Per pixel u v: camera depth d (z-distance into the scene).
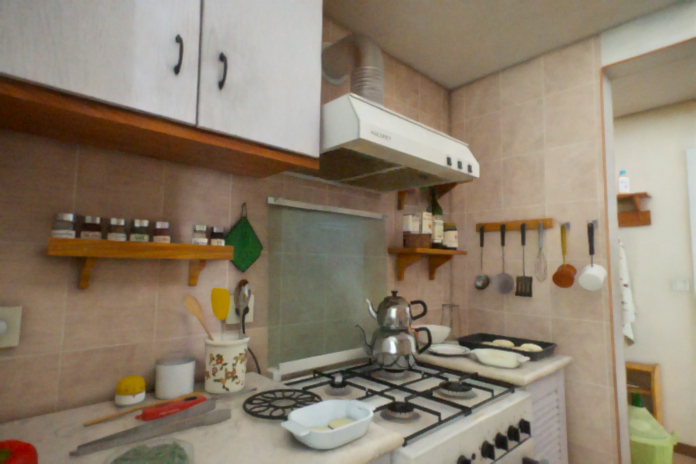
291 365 1.252
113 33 0.716
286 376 1.317
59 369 0.898
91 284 0.948
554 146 1.724
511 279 1.787
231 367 1.011
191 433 0.771
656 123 2.873
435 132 1.263
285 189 1.355
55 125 0.824
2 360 0.834
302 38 1.023
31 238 0.876
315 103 1.042
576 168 1.653
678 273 2.723
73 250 0.849
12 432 0.775
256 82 0.919
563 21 1.553
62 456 0.680
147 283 1.033
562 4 1.455
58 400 0.894
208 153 1.008
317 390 1.195
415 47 1.741
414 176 1.358
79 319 0.928
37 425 0.807
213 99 0.842
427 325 1.796
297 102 1.000
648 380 2.802
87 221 0.896
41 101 0.653
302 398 0.941
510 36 1.654
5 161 0.854
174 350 1.071
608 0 1.434
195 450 0.702
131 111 0.747
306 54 1.029
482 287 1.889
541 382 1.362
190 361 1.043
